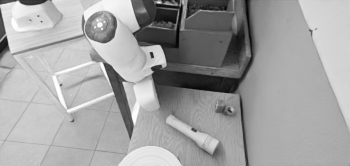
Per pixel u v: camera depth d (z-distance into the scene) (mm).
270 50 545
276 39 520
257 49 641
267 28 587
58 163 1369
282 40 488
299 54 410
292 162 391
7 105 1608
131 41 449
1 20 1811
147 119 651
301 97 385
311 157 342
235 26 832
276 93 481
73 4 1186
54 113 1574
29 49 984
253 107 612
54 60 1879
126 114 1100
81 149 1421
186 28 600
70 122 1534
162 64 530
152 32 632
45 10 1018
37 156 1393
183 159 582
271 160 471
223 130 636
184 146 604
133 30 517
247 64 669
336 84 140
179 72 767
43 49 1016
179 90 719
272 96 499
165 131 629
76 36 1043
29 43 999
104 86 1727
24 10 998
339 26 145
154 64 523
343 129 287
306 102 369
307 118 362
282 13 509
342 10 145
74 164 1365
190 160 581
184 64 710
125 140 1460
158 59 530
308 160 348
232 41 782
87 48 1978
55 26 1074
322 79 337
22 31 1038
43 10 1011
